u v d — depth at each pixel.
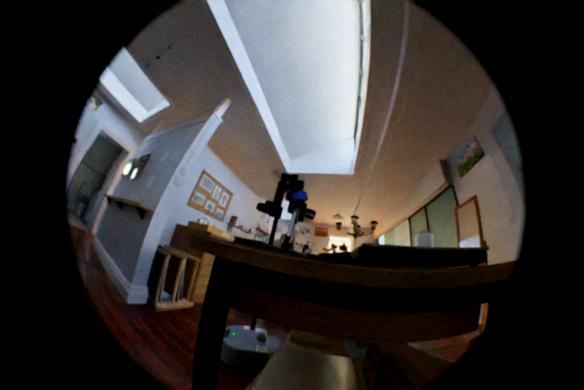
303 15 1.229
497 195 0.942
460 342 0.662
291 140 3.040
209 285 0.246
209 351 0.187
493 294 0.120
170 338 0.619
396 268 0.168
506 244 0.736
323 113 2.689
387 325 0.190
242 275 0.248
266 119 2.212
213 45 1.155
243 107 1.967
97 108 1.388
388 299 0.184
